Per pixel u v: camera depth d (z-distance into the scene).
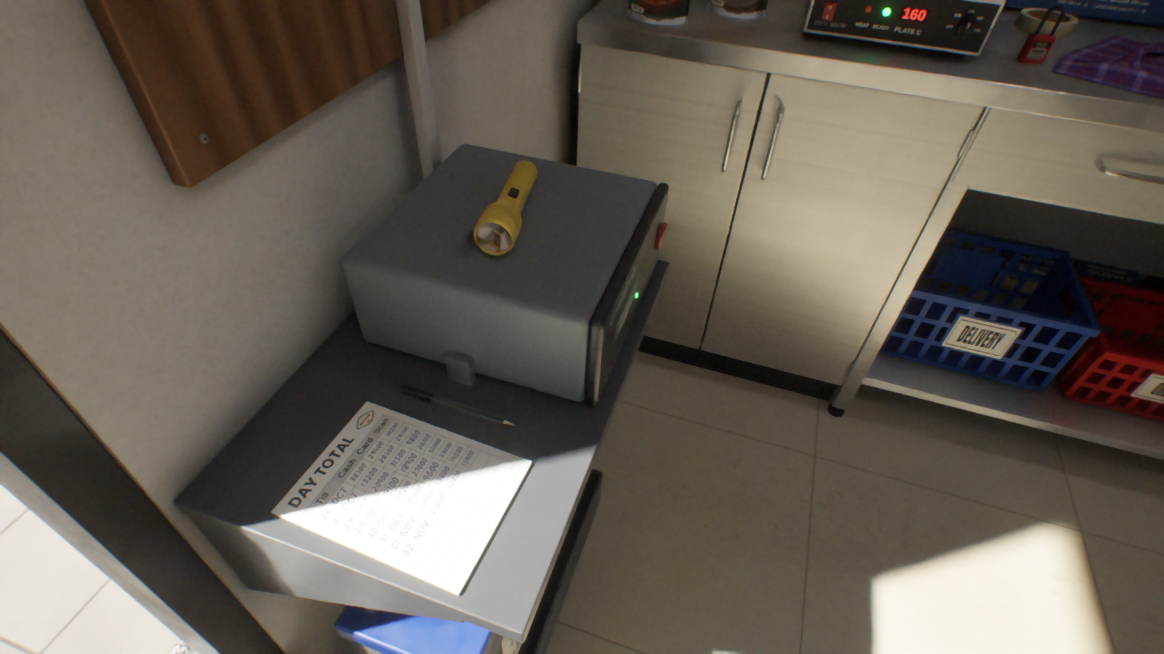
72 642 1.149
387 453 0.614
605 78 1.212
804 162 1.193
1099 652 1.201
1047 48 1.038
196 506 0.569
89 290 0.448
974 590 1.283
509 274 0.623
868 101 1.084
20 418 0.429
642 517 1.379
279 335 0.656
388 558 0.535
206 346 0.565
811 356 1.504
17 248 0.396
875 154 1.140
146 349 0.505
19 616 1.180
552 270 0.630
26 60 0.374
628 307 0.692
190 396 0.562
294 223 0.634
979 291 1.761
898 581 1.292
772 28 1.147
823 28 1.083
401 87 0.753
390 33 0.675
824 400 1.652
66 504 0.478
